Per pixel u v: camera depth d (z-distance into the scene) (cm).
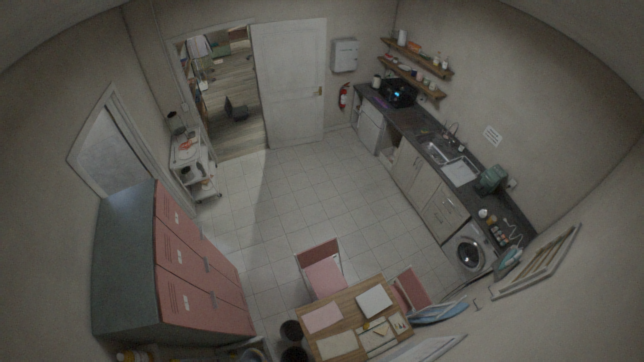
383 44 301.0
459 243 233.2
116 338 69.3
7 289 22.2
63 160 70.6
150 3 143.1
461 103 233.5
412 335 154.8
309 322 160.8
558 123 129.4
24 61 33.6
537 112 147.0
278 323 221.4
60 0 13.9
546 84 127.2
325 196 323.2
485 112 206.2
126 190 105.4
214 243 274.9
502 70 165.4
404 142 280.7
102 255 80.8
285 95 301.7
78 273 65.2
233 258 264.4
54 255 53.0
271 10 211.0
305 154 372.4
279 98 302.9
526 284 79.2
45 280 43.2
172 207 123.7
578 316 28.1
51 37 48.8
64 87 69.7
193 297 107.4
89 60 92.9
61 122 69.4
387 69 338.1
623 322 12.2
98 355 54.0
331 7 231.7
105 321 62.5
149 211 97.9
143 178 306.1
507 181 205.3
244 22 209.8
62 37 58.6
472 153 243.9
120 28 135.5
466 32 182.6
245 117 425.1
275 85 284.9
